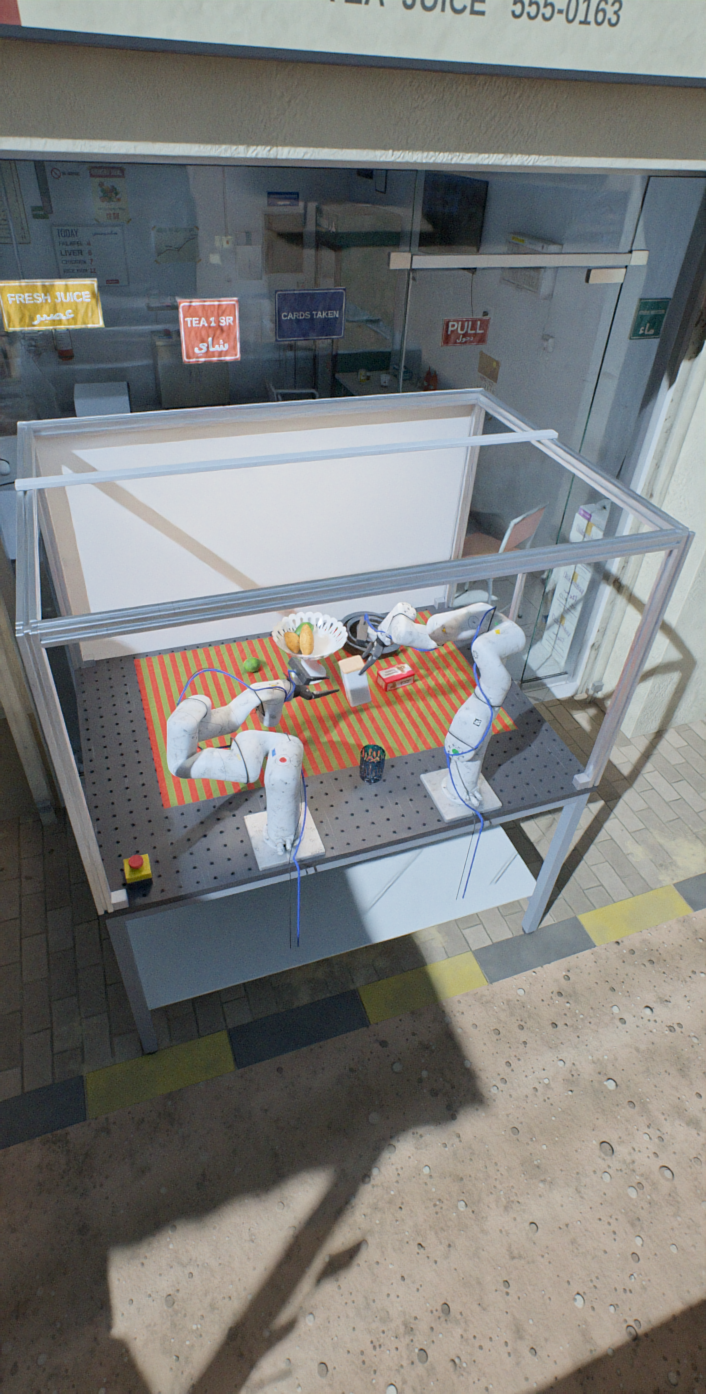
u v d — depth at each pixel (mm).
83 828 1728
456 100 1788
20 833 3235
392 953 2857
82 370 7220
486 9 1615
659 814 3479
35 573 1525
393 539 2912
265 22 1501
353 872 2875
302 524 2731
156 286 6991
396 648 2832
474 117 1824
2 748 3050
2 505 2671
